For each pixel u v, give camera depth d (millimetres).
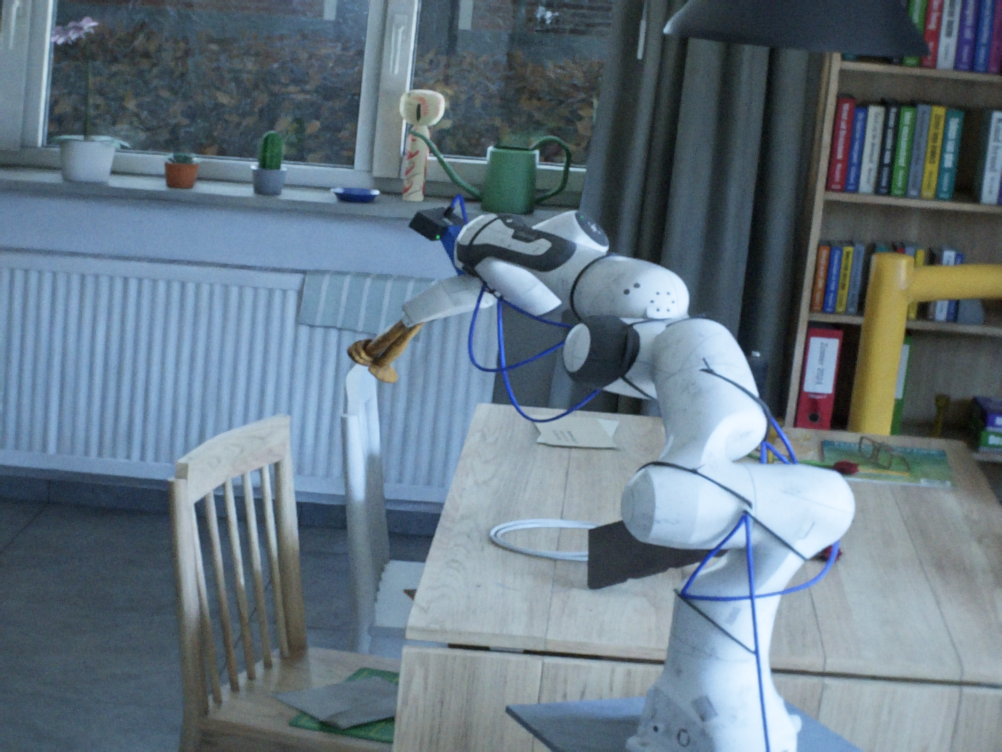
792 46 3415
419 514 6033
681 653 2762
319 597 5467
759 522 2703
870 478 4072
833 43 3416
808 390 5598
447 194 5951
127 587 5430
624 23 5529
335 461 5910
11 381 5916
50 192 5915
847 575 3479
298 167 5959
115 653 4963
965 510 3908
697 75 5391
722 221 5504
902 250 5542
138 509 6077
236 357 5867
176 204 5902
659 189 5522
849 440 4373
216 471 3542
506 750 3114
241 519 6066
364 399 4181
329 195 5834
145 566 5605
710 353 2853
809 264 5516
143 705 4663
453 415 5865
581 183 5902
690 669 2753
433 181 5927
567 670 3083
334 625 5269
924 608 3333
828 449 4271
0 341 5895
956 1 5411
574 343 2963
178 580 3427
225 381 5881
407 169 5827
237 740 3458
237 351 5862
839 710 3073
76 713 4586
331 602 5436
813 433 4411
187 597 3429
